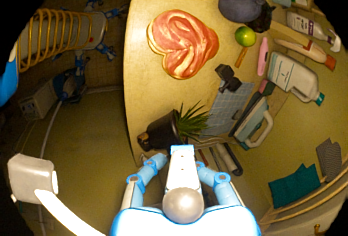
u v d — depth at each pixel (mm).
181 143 256
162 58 205
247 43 178
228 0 94
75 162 388
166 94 273
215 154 621
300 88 201
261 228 221
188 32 140
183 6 130
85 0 246
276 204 276
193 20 131
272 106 426
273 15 141
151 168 124
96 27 391
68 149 417
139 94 247
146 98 261
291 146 342
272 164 442
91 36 419
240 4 88
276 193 292
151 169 122
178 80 256
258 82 354
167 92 270
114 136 582
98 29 410
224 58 245
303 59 202
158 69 220
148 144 329
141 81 226
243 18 115
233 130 544
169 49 164
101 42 506
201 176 110
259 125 432
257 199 431
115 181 405
